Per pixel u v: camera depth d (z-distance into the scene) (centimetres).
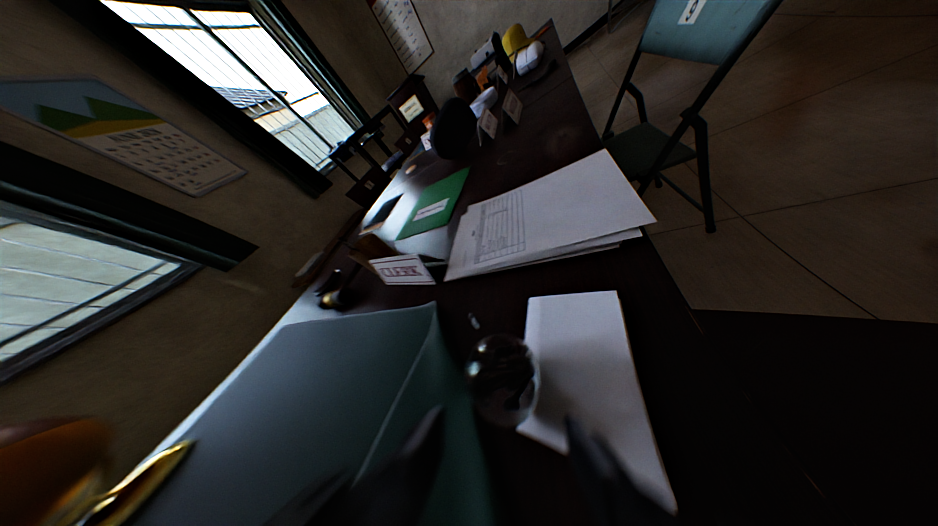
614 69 229.7
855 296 67.8
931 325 32.3
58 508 43.1
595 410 17.9
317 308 66.6
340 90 317.0
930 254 68.6
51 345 155.6
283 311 217.6
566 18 330.7
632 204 27.8
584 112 53.6
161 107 196.3
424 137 131.0
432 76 399.2
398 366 33.9
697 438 16.1
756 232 84.5
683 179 111.5
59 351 149.5
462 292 36.8
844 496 28.1
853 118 95.8
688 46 61.7
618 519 6.0
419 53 379.6
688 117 59.3
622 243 27.0
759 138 106.8
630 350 20.1
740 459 15.2
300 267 235.9
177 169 190.8
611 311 21.1
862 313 65.8
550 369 21.8
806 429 30.5
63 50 178.1
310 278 211.1
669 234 97.6
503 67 143.0
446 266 44.3
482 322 30.6
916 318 63.3
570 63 320.0
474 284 36.4
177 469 48.3
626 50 240.4
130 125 183.2
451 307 35.9
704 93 56.1
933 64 96.8
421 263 39.8
